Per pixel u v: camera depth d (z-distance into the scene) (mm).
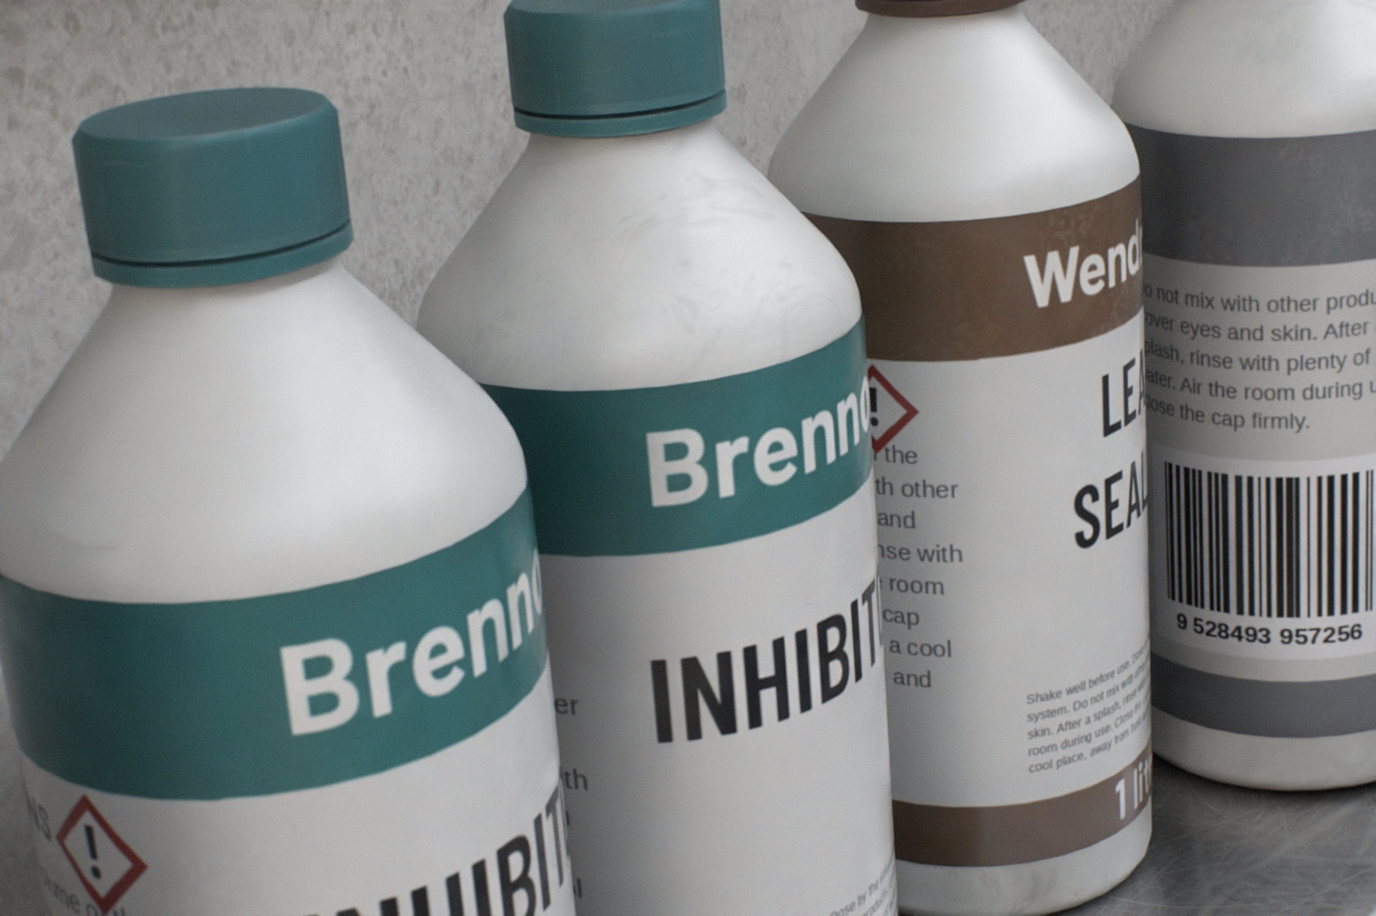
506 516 383
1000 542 558
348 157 592
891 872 506
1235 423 612
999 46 547
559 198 450
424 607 369
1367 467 612
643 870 469
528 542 394
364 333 379
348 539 361
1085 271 546
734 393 442
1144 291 622
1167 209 606
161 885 374
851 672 476
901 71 546
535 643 397
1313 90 584
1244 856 615
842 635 472
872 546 482
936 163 536
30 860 537
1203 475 622
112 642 362
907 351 546
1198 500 625
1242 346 605
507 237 454
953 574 561
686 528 447
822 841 478
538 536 451
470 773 382
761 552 453
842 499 465
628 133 446
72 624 364
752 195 459
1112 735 586
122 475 362
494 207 463
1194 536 630
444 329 456
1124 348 562
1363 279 596
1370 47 590
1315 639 626
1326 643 626
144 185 361
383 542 363
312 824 369
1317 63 586
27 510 369
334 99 586
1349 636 626
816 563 462
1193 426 620
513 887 394
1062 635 570
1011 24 552
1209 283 604
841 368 459
